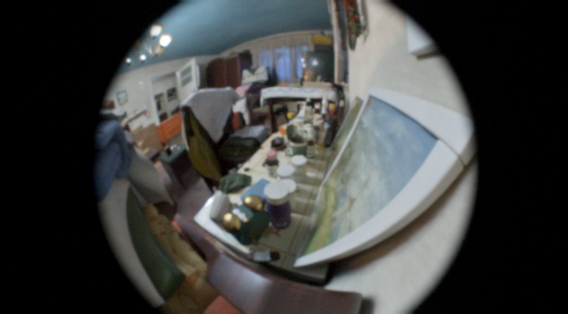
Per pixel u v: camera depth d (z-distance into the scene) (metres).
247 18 1.062
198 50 1.798
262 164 0.508
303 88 1.178
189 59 2.012
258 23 1.339
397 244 0.065
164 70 1.476
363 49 0.219
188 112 0.569
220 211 0.306
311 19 1.207
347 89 0.834
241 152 0.788
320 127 0.752
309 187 0.422
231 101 0.989
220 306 0.050
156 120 1.878
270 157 0.424
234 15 0.862
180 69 1.834
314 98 1.211
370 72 0.208
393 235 0.079
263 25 1.465
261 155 0.586
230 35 1.632
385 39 0.078
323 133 0.755
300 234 0.294
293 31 1.891
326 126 0.852
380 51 0.114
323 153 0.579
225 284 0.062
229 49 2.636
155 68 1.192
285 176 0.357
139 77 0.899
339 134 0.532
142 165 0.204
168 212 0.875
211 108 0.682
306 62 1.978
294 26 1.593
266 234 0.247
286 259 0.241
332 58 1.732
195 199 1.060
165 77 2.399
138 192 0.220
